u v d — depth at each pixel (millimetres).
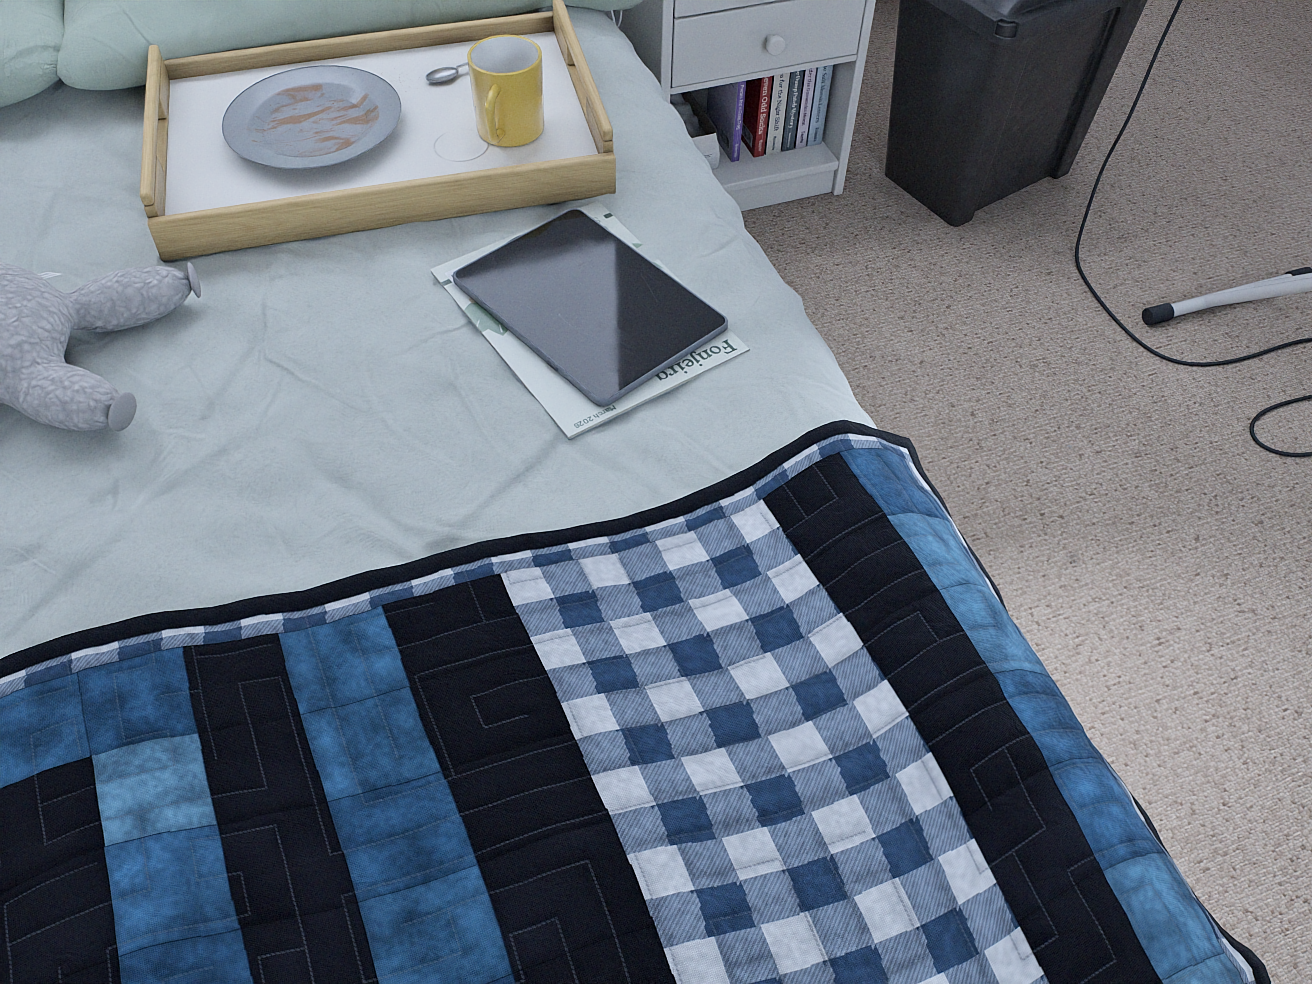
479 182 1249
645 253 1234
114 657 919
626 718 892
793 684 914
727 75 1920
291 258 1232
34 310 1073
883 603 949
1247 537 1723
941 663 911
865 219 2172
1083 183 2256
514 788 854
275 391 1114
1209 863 1409
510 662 921
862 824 842
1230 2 2719
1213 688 1562
